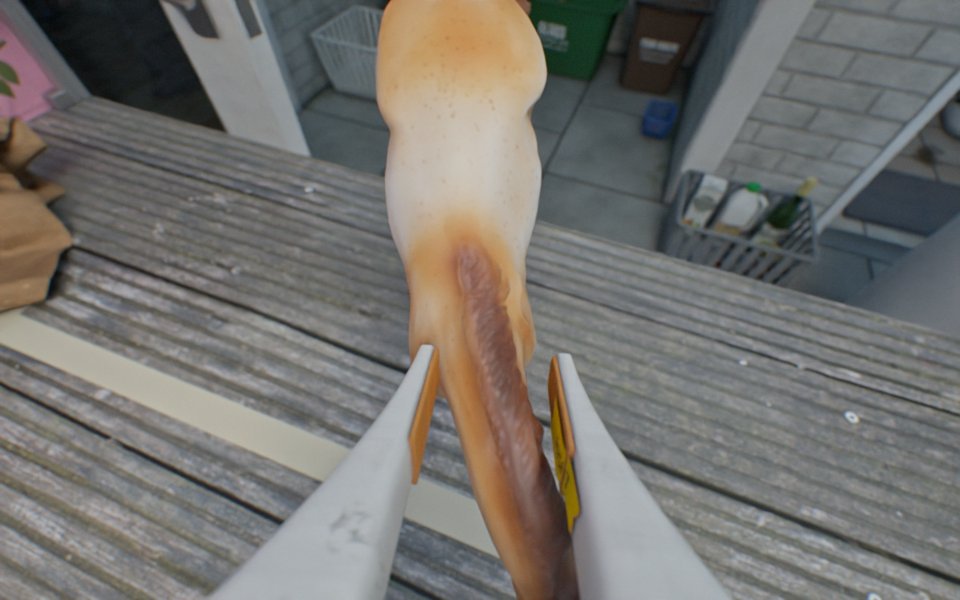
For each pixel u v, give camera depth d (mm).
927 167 1786
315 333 325
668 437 283
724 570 238
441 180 110
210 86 599
